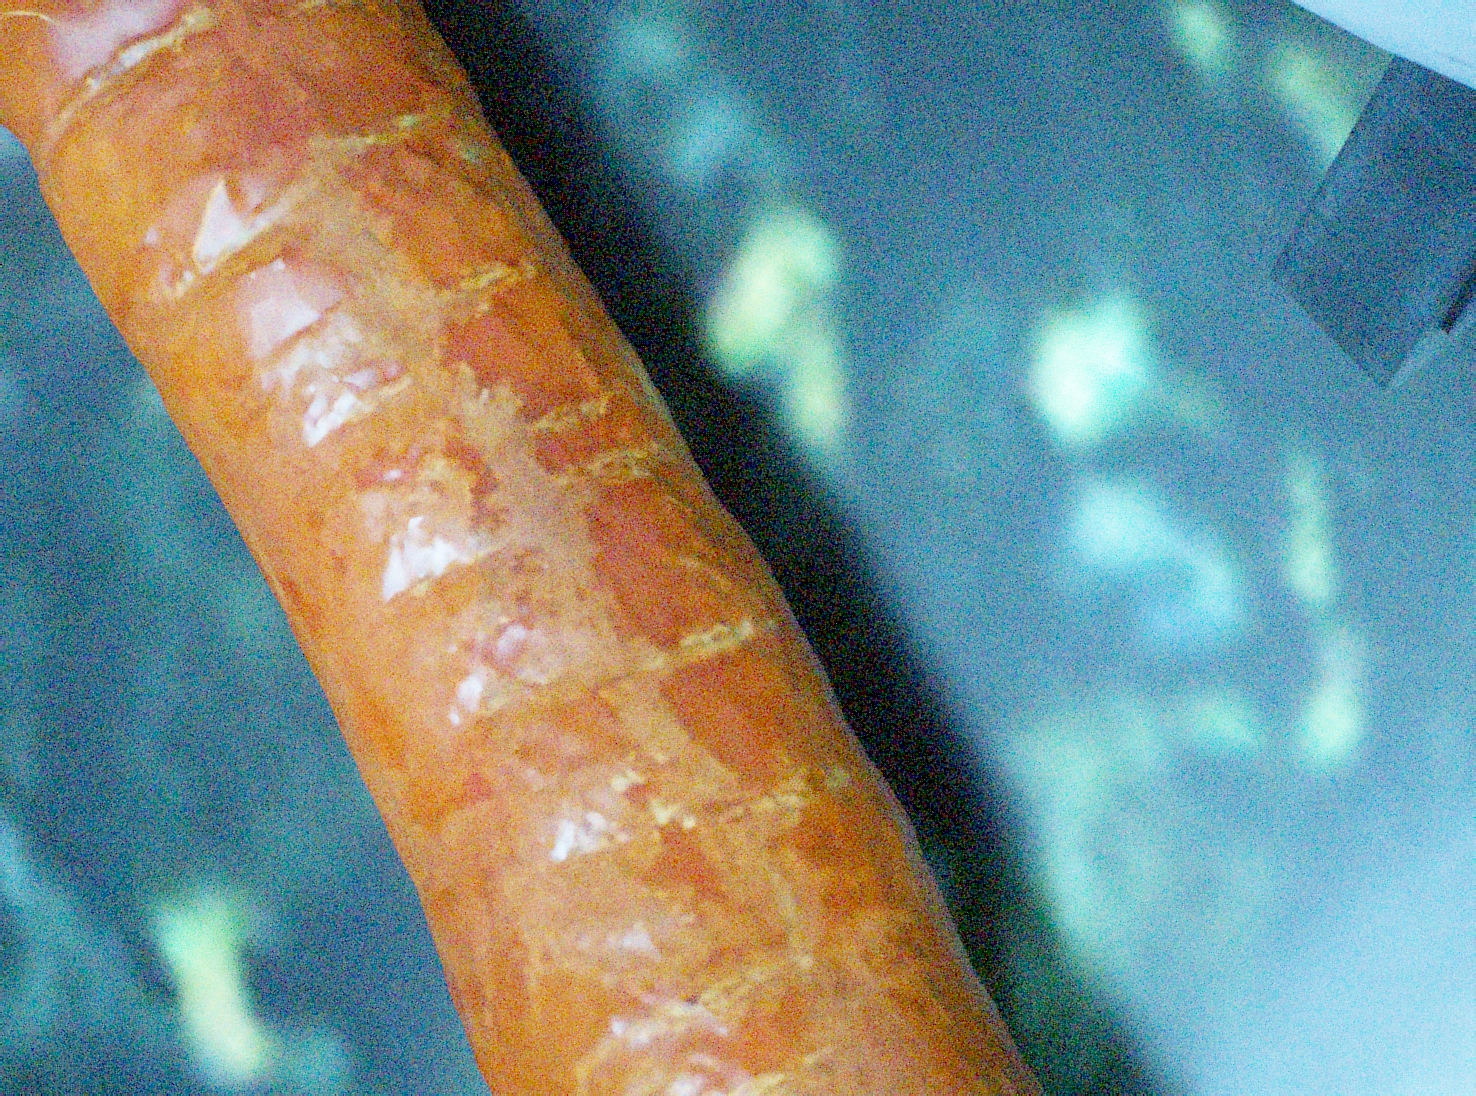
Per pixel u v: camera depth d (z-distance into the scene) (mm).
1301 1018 202
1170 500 203
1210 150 202
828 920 192
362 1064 220
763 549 211
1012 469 206
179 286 200
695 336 212
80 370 224
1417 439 199
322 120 199
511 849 193
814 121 209
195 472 222
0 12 203
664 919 191
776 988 190
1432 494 199
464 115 204
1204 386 202
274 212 198
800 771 194
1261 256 201
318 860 221
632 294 213
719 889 191
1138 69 203
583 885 192
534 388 197
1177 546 203
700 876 191
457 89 204
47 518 226
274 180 198
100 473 224
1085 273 204
